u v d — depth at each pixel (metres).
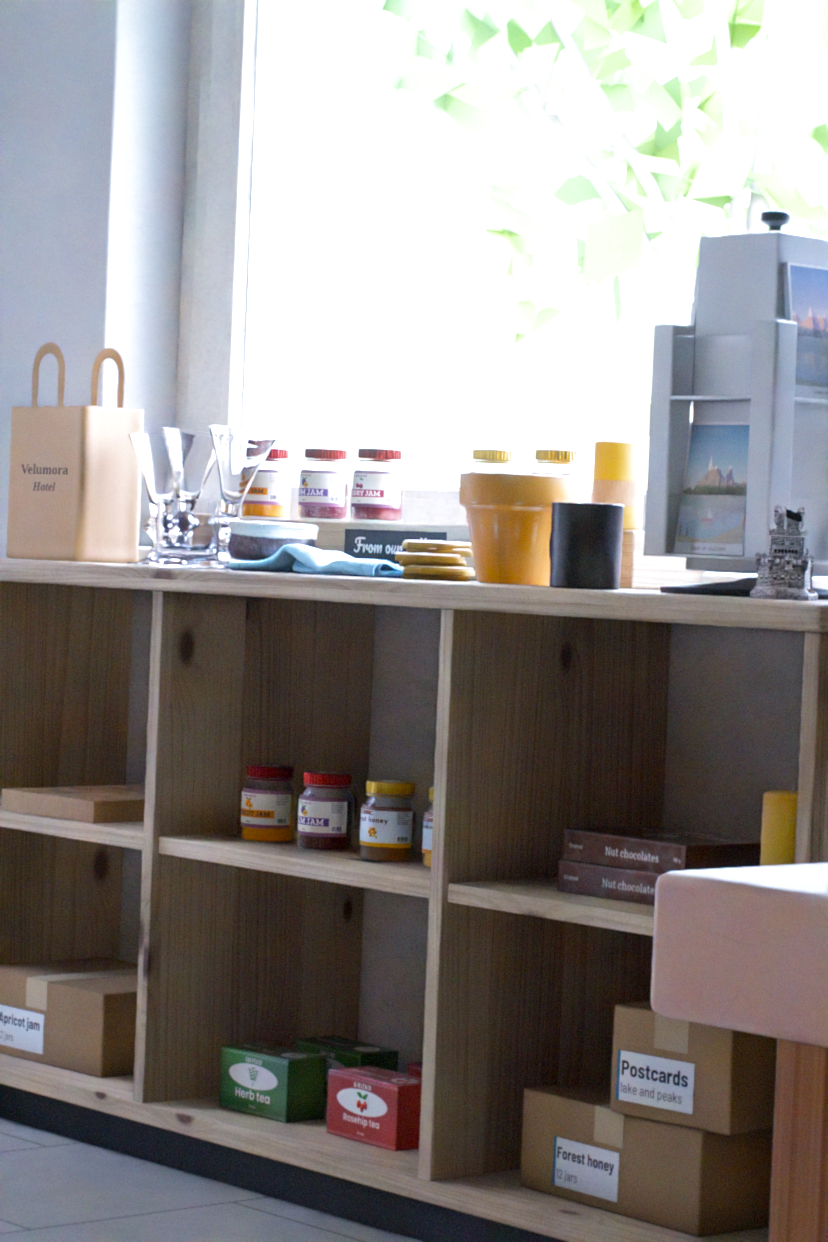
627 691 3.791
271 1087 3.957
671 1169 3.405
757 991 0.661
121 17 4.764
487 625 3.633
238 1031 4.131
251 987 4.143
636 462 3.770
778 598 3.247
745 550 3.373
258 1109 3.976
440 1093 3.617
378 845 3.807
